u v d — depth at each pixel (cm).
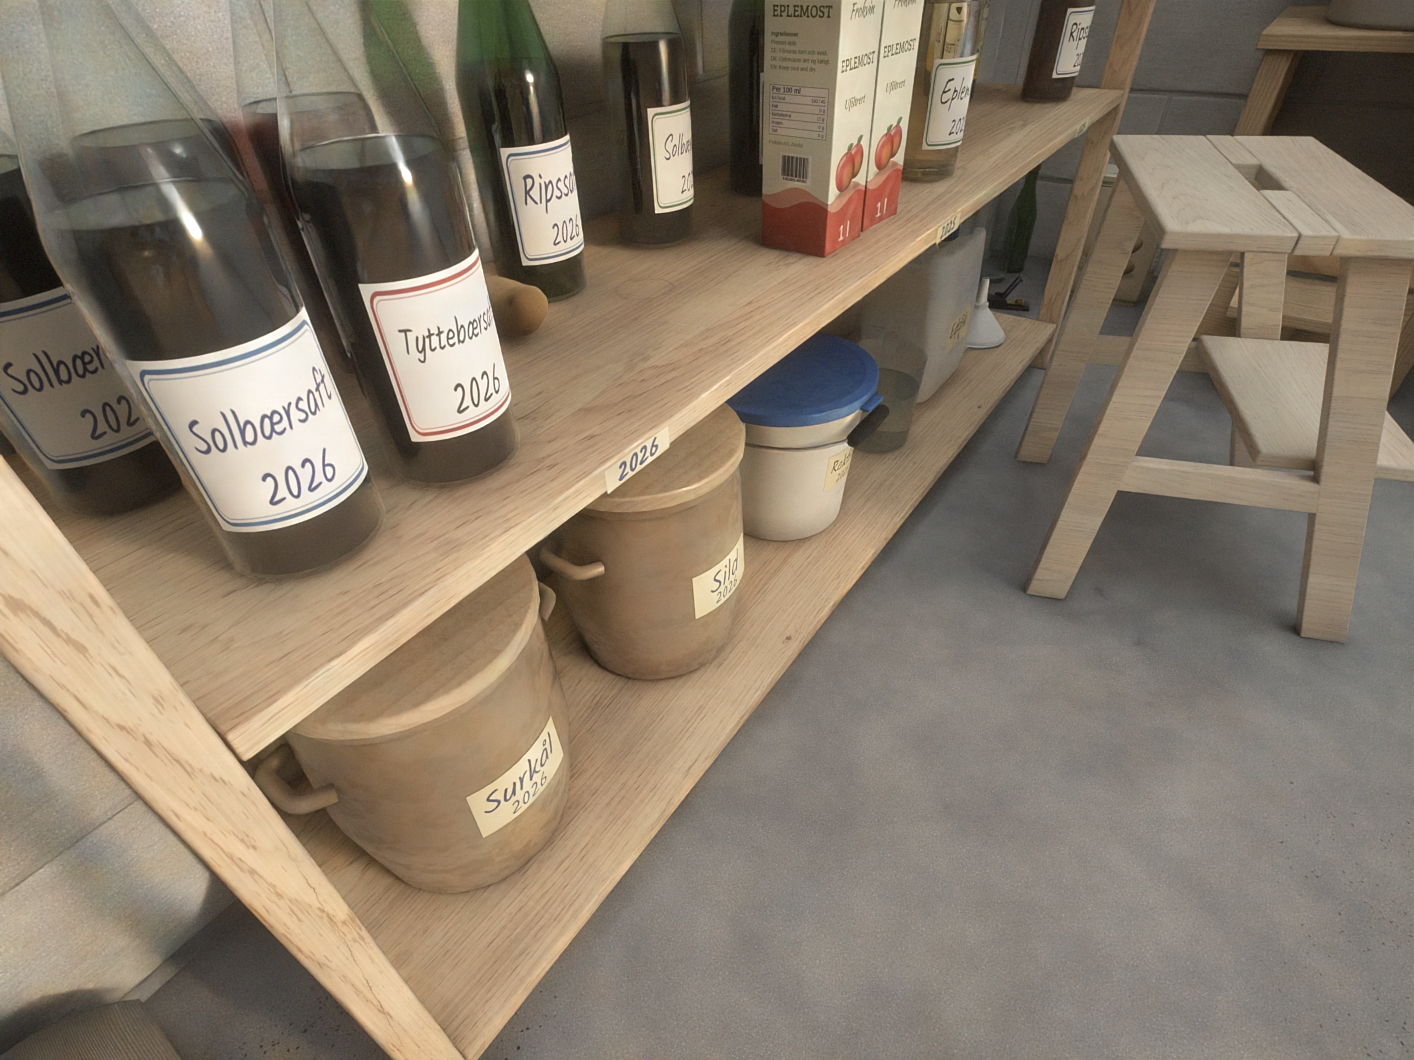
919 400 123.8
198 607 35.2
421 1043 48.6
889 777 82.3
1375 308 70.8
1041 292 183.0
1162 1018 63.8
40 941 59.4
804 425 83.7
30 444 37.7
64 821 57.6
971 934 69.4
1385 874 72.4
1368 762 81.6
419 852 56.4
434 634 51.9
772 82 62.0
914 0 64.1
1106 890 72.1
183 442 30.9
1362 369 74.4
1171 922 69.6
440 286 35.1
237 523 33.6
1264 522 113.1
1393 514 113.3
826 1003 65.5
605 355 54.2
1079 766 82.4
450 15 59.9
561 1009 66.0
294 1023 66.0
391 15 56.3
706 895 73.1
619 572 69.2
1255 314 104.2
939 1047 62.7
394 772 50.3
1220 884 72.1
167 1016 66.9
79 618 23.5
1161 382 80.4
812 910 71.6
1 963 57.6
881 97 66.0
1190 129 166.0
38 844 56.7
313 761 50.9
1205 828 76.5
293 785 73.1
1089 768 82.2
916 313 114.7
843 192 66.0
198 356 28.7
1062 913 70.6
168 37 46.2
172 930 68.9
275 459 32.2
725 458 67.4
